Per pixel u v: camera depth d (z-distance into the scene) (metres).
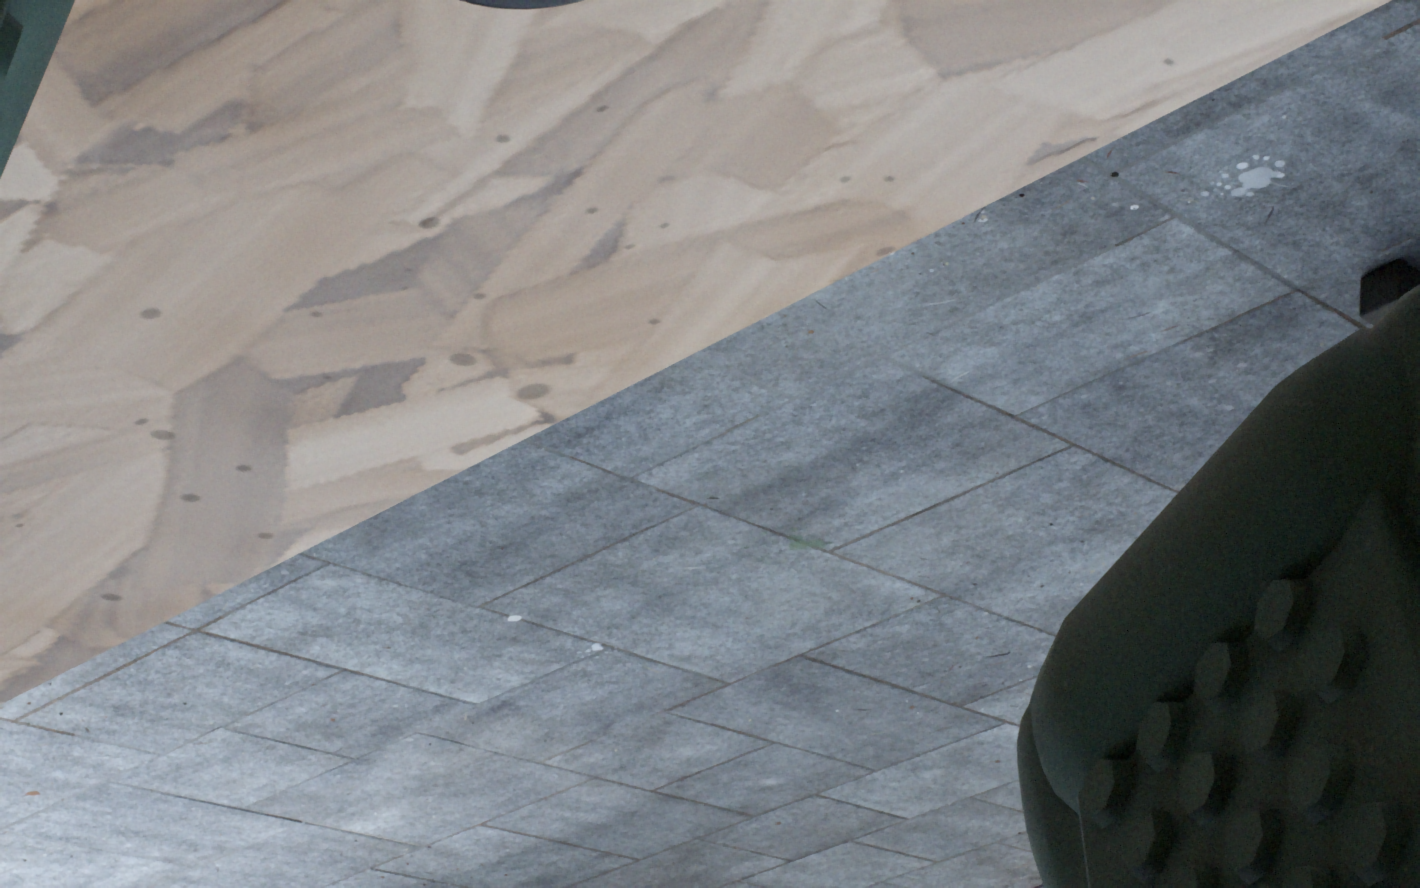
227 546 0.259
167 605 0.270
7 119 0.093
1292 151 2.126
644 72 0.194
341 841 3.396
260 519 0.254
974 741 3.333
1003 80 0.201
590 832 3.481
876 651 3.014
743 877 3.743
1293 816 0.101
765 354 2.332
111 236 0.206
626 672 2.981
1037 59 0.199
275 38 0.185
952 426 2.508
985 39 0.195
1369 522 0.103
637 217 0.212
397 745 3.104
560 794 3.330
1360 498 0.104
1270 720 0.104
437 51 0.189
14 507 0.246
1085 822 0.115
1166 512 0.114
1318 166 2.152
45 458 0.238
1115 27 0.196
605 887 3.709
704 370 2.346
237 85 0.190
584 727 3.124
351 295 0.218
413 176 0.203
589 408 2.387
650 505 2.588
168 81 0.188
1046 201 2.151
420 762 3.165
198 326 0.220
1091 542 2.800
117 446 0.237
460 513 2.553
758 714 3.154
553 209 0.210
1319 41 1.986
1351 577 0.103
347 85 0.191
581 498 2.555
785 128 0.203
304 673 2.872
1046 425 2.529
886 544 2.741
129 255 0.208
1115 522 2.759
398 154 0.200
